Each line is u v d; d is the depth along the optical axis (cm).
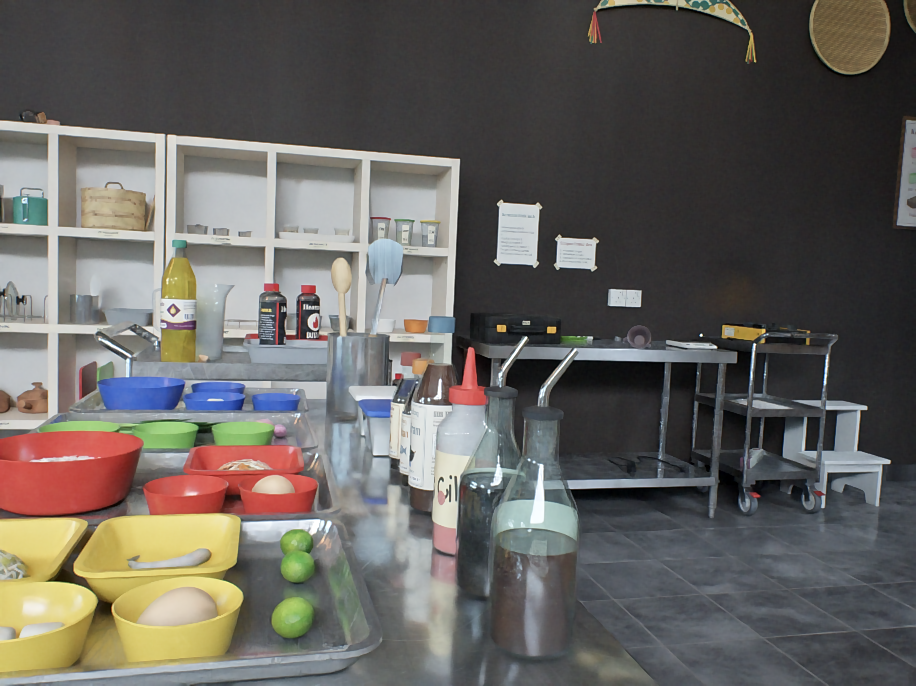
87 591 54.5
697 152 415.1
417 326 363.3
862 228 444.1
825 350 380.9
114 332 187.6
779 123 425.2
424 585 68.3
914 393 463.4
